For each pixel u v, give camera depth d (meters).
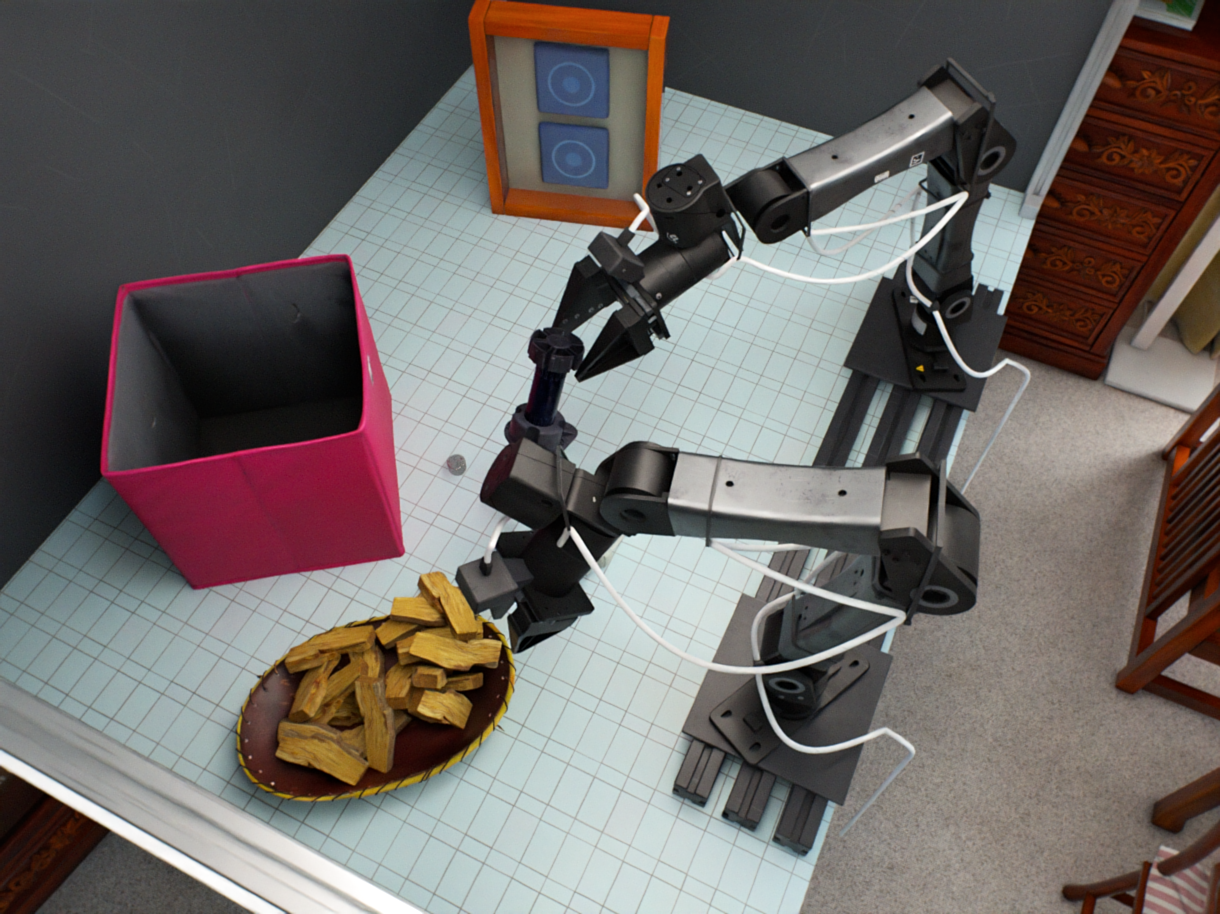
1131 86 1.989
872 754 2.057
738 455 1.364
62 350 1.201
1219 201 2.429
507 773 1.126
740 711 1.108
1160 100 1.985
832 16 1.562
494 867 1.070
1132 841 1.961
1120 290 2.363
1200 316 2.586
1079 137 2.119
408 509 1.317
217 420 1.382
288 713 1.140
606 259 0.963
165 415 1.237
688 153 1.709
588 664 1.198
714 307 1.514
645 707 1.168
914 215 1.084
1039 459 2.460
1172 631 1.931
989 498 2.398
